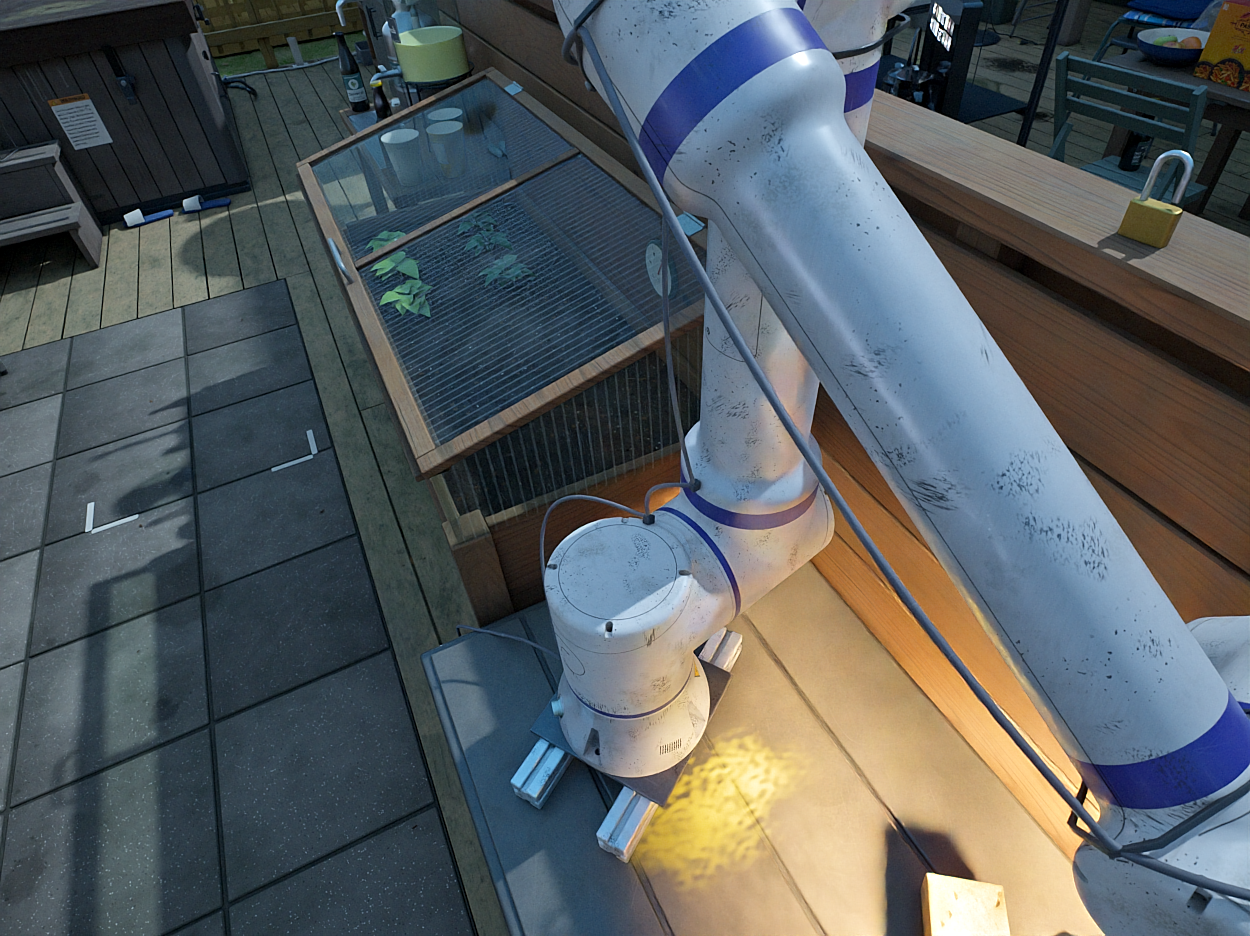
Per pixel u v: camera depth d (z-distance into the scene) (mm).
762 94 355
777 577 856
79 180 3632
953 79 1918
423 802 1555
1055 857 843
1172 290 583
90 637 1916
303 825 1535
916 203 918
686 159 380
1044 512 353
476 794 941
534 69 1774
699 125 367
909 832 873
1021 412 361
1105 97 2205
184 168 3805
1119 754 359
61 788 1628
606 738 867
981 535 364
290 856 1491
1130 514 713
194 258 3466
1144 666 348
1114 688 352
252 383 2700
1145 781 356
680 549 787
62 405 2683
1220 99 2244
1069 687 363
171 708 1752
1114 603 350
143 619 1949
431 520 2145
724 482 769
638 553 786
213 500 2264
